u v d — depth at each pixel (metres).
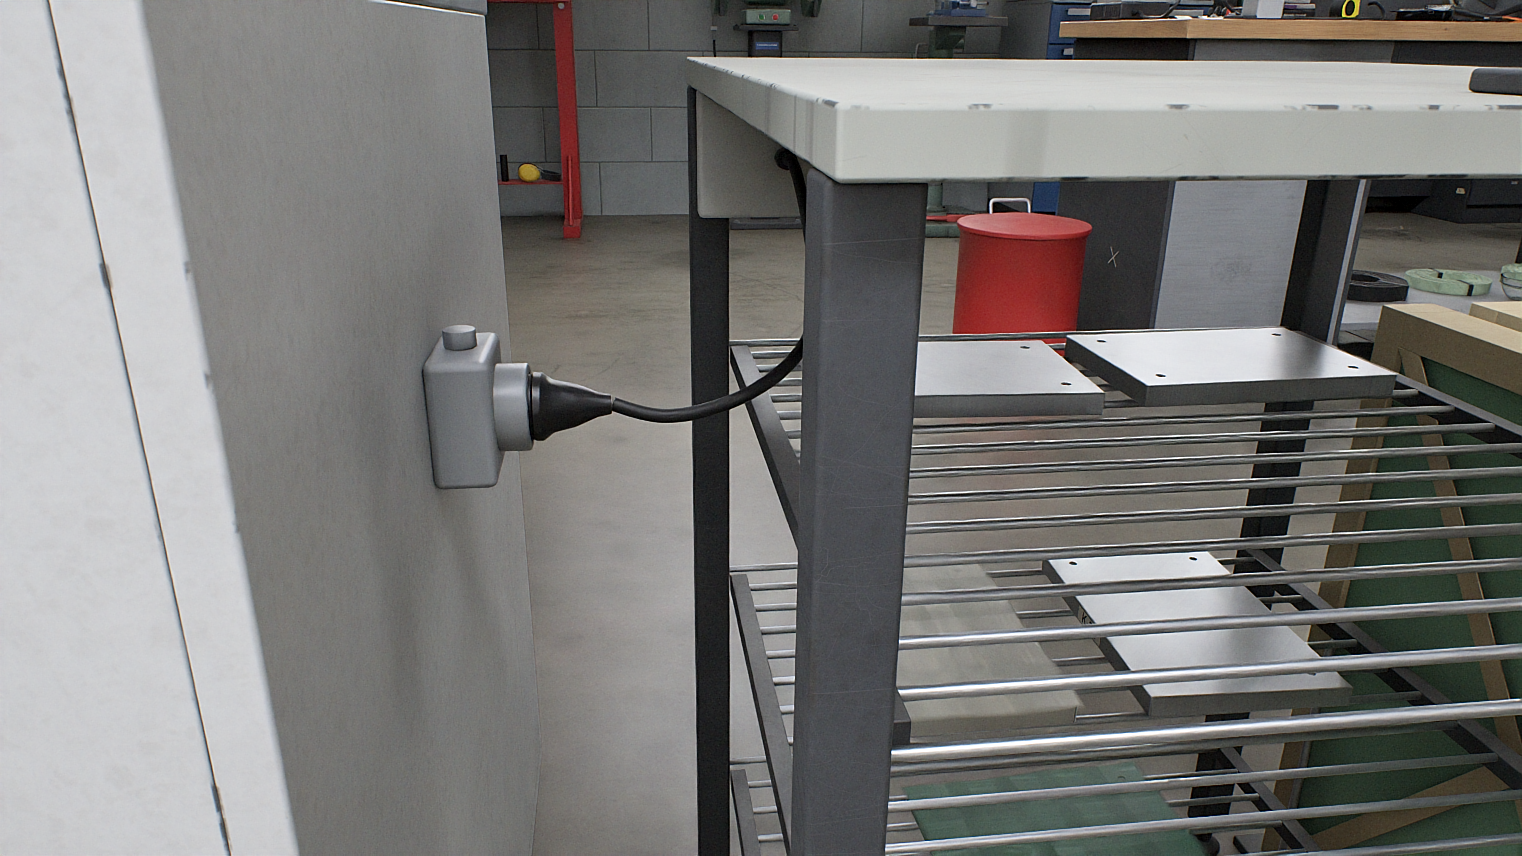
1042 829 0.913
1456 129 0.288
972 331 2.574
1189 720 1.356
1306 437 0.684
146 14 0.240
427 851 0.516
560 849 1.131
